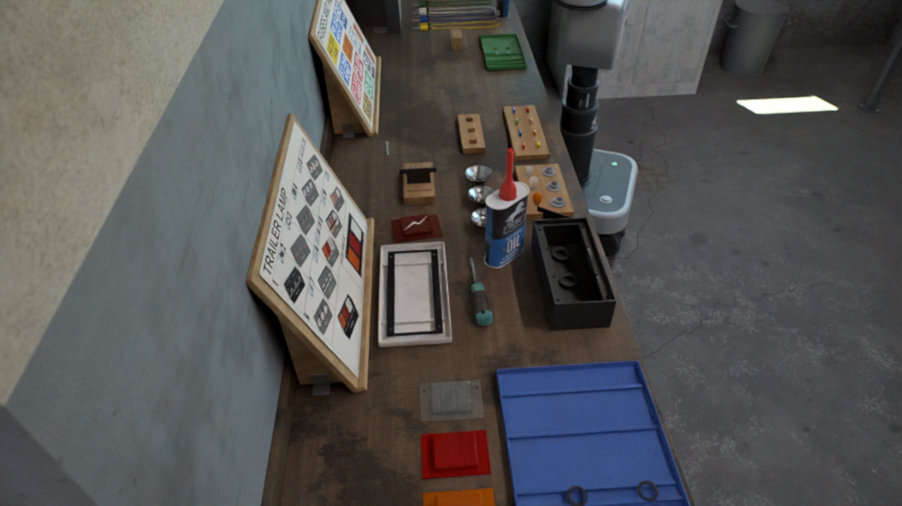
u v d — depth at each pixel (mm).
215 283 747
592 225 1391
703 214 2793
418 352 1136
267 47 1071
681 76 3509
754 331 2292
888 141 3201
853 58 3892
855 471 1886
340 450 994
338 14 1742
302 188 1123
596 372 1093
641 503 917
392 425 1026
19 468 422
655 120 3388
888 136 3235
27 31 413
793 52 3966
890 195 2872
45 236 420
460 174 1542
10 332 380
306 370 1060
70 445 436
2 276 376
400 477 958
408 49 2068
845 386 2110
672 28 3305
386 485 949
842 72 3759
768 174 3007
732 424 2010
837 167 3041
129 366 526
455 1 2361
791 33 3940
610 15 1941
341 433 1016
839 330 2289
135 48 570
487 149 1622
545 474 955
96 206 487
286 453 986
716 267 2543
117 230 518
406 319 1191
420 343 1143
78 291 456
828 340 2256
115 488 492
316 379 1076
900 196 2866
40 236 415
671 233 2702
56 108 441
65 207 446
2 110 384
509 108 1747
